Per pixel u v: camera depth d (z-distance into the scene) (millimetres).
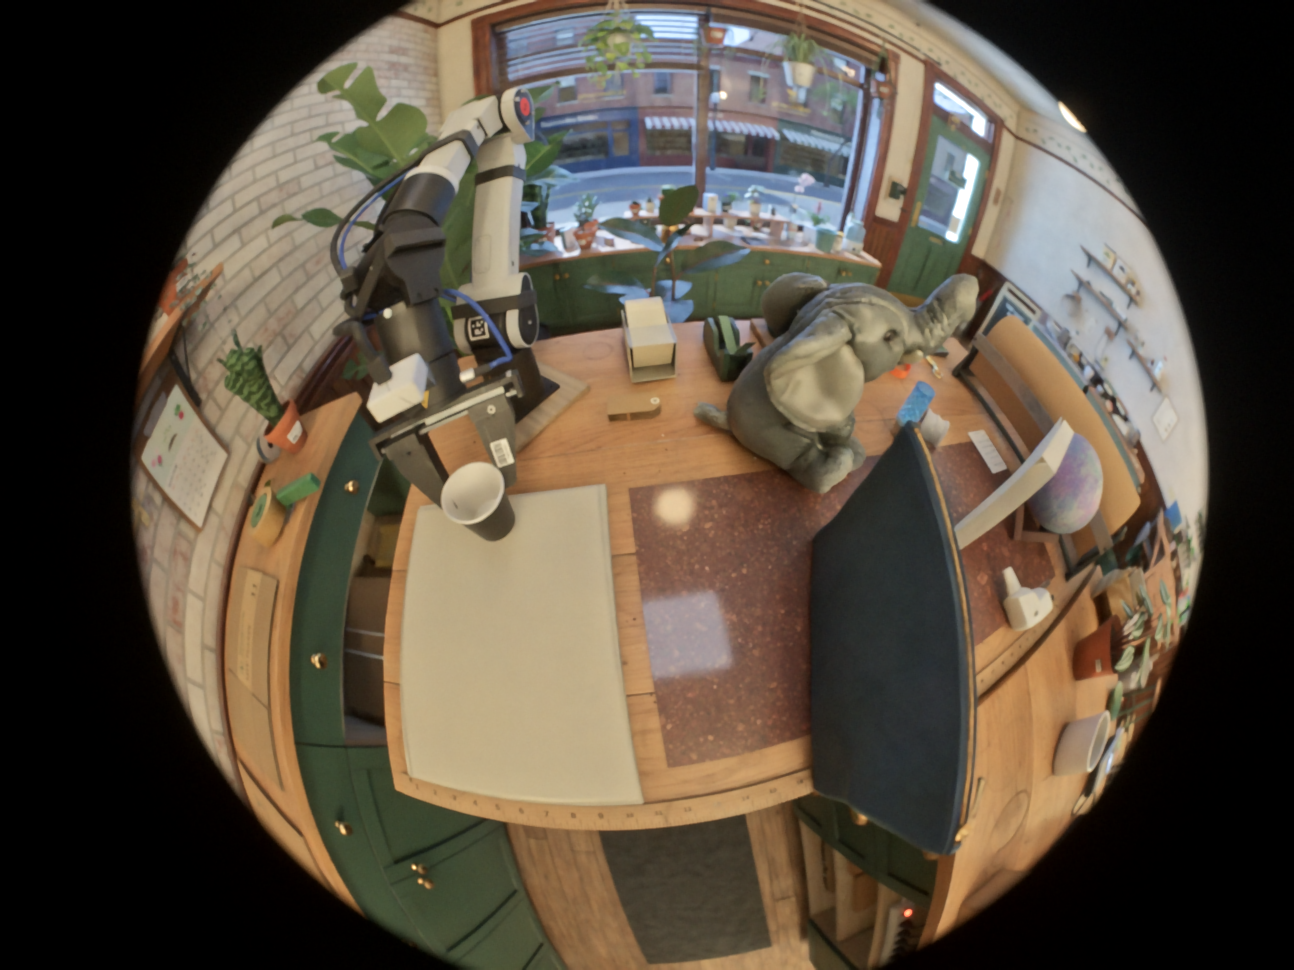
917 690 119
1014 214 1215
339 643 368
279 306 387
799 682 254
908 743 106
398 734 197
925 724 103
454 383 223
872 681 156
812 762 208
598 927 319
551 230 1614
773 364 254
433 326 195
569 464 395
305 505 350
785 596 303
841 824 373
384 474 717
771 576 315
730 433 423
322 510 408
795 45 467
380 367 141
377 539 827
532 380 411
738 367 475
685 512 356
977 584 288
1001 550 309
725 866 553
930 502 152
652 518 352
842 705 179
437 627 269
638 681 261
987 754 148
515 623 280
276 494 316
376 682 528
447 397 219
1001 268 1736
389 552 766
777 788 194
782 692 250
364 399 874
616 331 559
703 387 471
